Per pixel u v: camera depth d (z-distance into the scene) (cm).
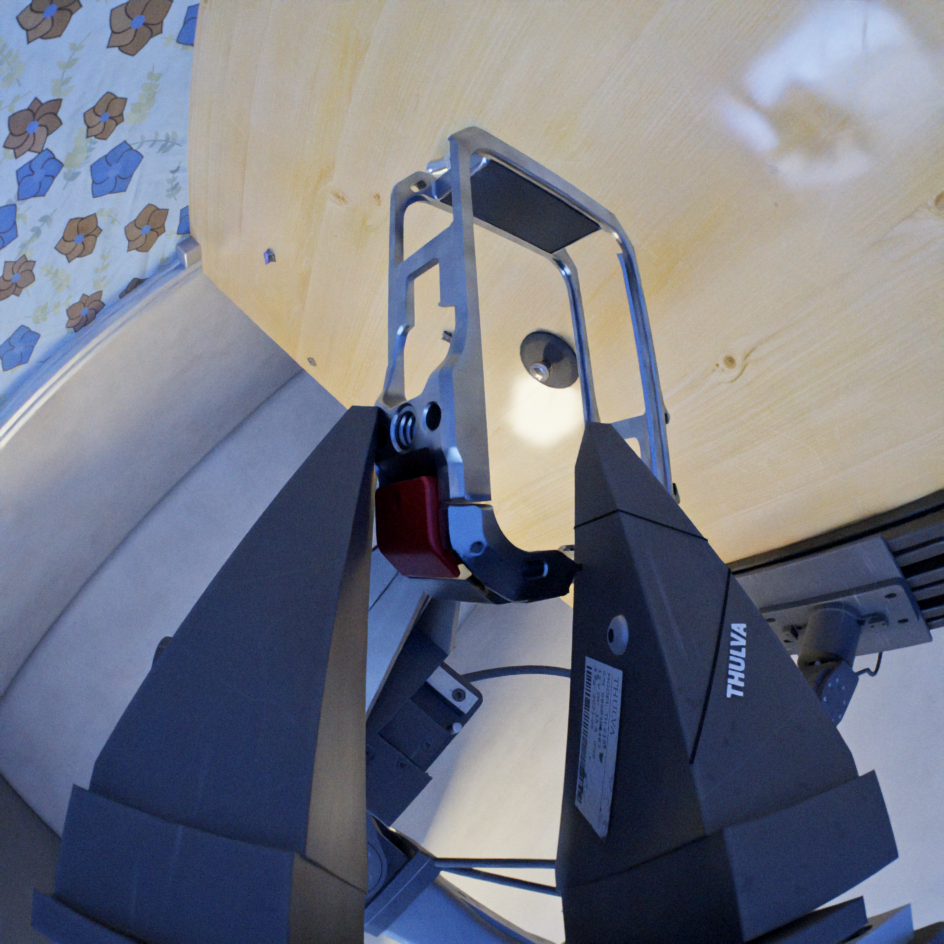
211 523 196.2
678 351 39.7
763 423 38.9
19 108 23.5
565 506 66.0
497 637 179.7
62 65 24.2
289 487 7.1
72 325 60.7
